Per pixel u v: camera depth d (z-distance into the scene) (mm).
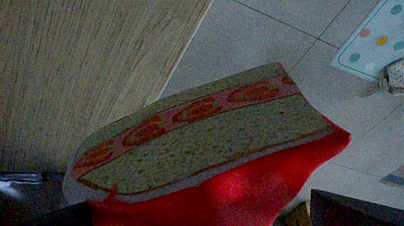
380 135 1688
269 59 1309
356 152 1784
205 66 1321
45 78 239
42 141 289
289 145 96
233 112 119
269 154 95
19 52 222
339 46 1277
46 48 221
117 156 122
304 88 1429
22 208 267
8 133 279
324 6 1151
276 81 132
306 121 103
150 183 101
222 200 95
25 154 301
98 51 225
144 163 111
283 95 121
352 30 1226
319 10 1161
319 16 1179
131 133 132
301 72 1364
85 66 233
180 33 218
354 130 1648
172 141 116
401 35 1246
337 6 1152
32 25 208
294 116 108
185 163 103
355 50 1290
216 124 115
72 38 216
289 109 113
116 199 100
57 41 217
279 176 96
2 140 286
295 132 100
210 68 1329
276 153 95
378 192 2116
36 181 277
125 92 252
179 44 224
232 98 129
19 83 241
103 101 258
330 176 1943
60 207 310
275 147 97
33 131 279
